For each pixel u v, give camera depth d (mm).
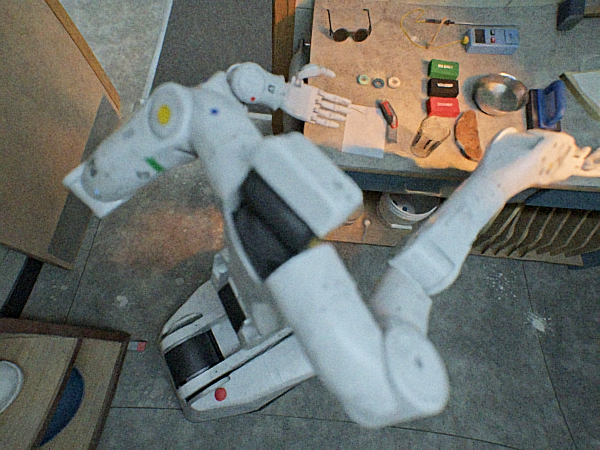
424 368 418
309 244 412
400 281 565
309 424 1552
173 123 522
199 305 1337
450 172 1061
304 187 383
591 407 1671
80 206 1723
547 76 1214
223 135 486
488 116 1145
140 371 1587
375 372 392
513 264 1885
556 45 1261
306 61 1386
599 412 1668
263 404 1392
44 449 1319
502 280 1849
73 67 1607
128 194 642
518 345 1736
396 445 1548
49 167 1496
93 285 1709
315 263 423
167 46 2279
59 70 1524
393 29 1261
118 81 2154
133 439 1500
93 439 1367
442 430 1582
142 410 1535
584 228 1666
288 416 1558
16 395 1018
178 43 2295
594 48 1256
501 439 1591
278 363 1280
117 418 1522
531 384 1679
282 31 1431
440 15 1297
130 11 2356
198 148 511
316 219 386
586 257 1808
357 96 1145
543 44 1263
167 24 2344
